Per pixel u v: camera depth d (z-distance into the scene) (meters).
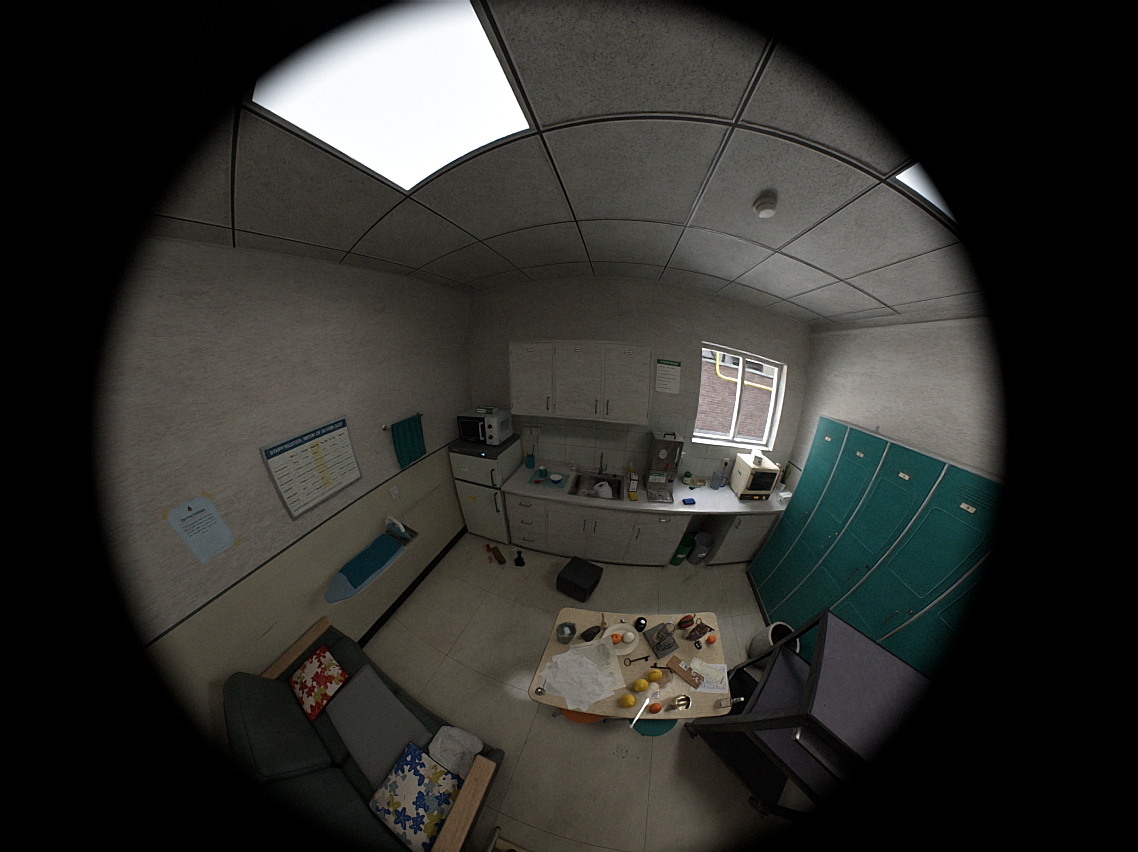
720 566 1.579
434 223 0.613
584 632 0.739
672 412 1.830
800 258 0.333
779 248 0.370
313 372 0.681
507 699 0.664
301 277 0.408
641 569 1.846
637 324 1.671
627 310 1.652
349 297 0.763
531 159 0.312
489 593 1.629
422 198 0.407
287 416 0.554
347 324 0.825
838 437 0.552
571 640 0.725
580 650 0.663
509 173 0.377
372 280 0.874
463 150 0.231
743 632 0.781
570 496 1.805
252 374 0.322
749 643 0.664
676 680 0.402
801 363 1.083
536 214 0.685
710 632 0.573
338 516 0.887
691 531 2.106
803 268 0.376
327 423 0.823
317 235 0.301
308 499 0.676
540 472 2.071
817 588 0.432
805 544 0.692
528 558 2.109
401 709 0.308
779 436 1.430
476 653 1.004
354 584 0.723
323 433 0.802
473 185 0.414
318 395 0.744
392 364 1.300
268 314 0.319
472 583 1.718
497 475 1.928
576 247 1.063
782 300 0.798
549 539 2.021
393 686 0.423
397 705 0.319
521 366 1.793
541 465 2.349
